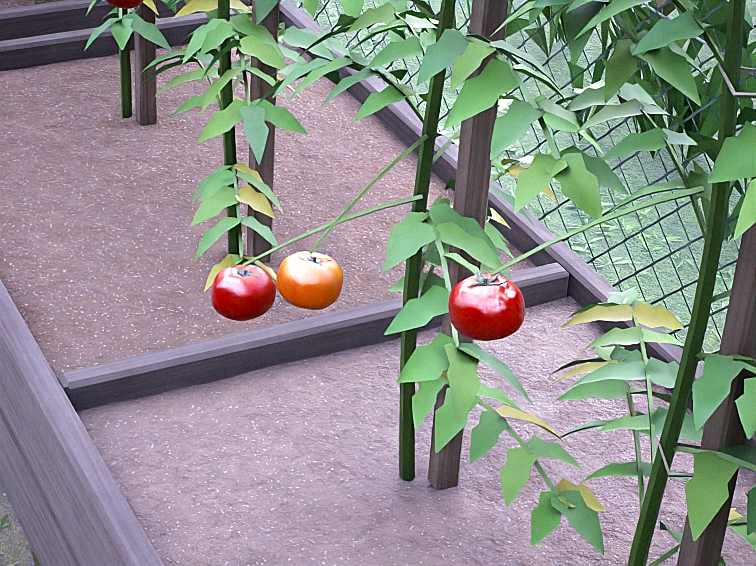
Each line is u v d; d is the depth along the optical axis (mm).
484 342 2196
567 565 1830
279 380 2102
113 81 2827
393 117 2703
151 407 2044
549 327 2236
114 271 2309
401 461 1934
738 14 1236
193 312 2227
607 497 1935
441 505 1909
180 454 1963
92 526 1857
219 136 2669
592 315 1697
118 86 2810
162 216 2443
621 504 1924
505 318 1316
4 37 2966
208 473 1938
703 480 1388
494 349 2183
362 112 1752
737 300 1351
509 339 2207
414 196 1765
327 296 1655
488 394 1810
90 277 2289
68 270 2301
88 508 1857
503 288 1323
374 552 1833
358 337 2175
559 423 2053
